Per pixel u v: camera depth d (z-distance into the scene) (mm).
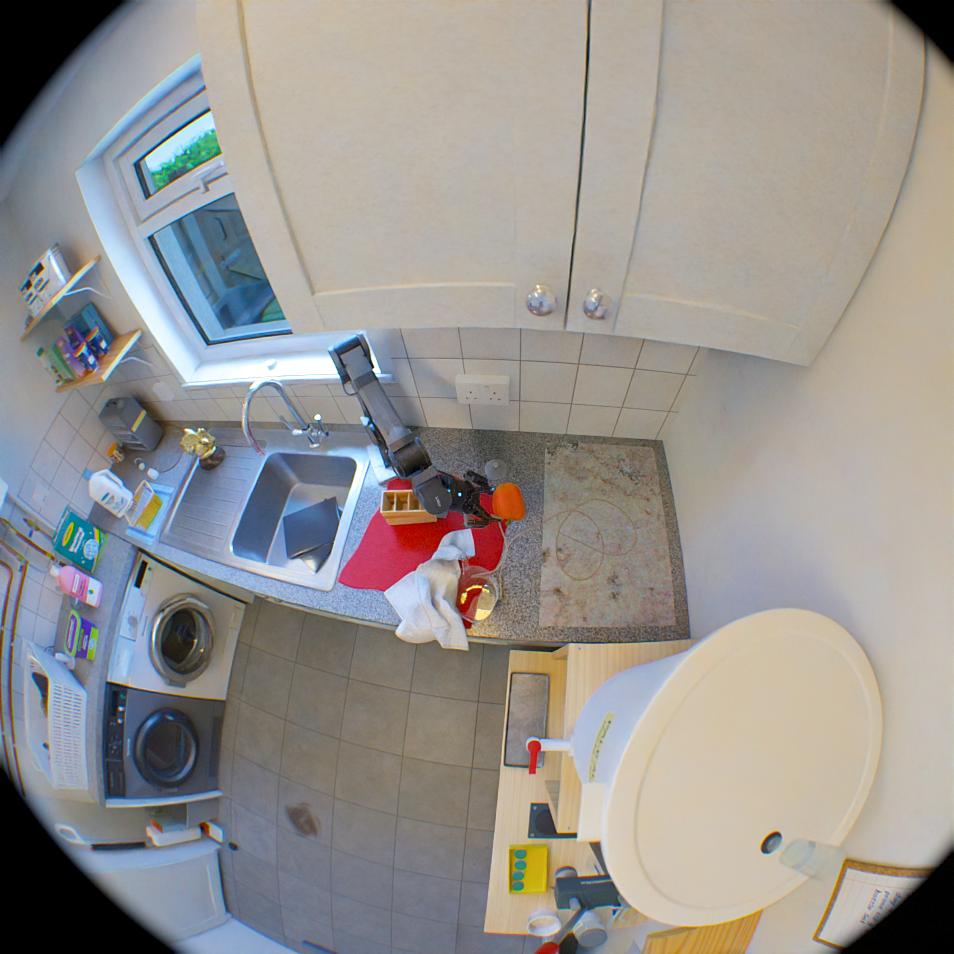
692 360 812
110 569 781
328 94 197
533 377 923
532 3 128
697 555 791
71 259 437
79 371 617
